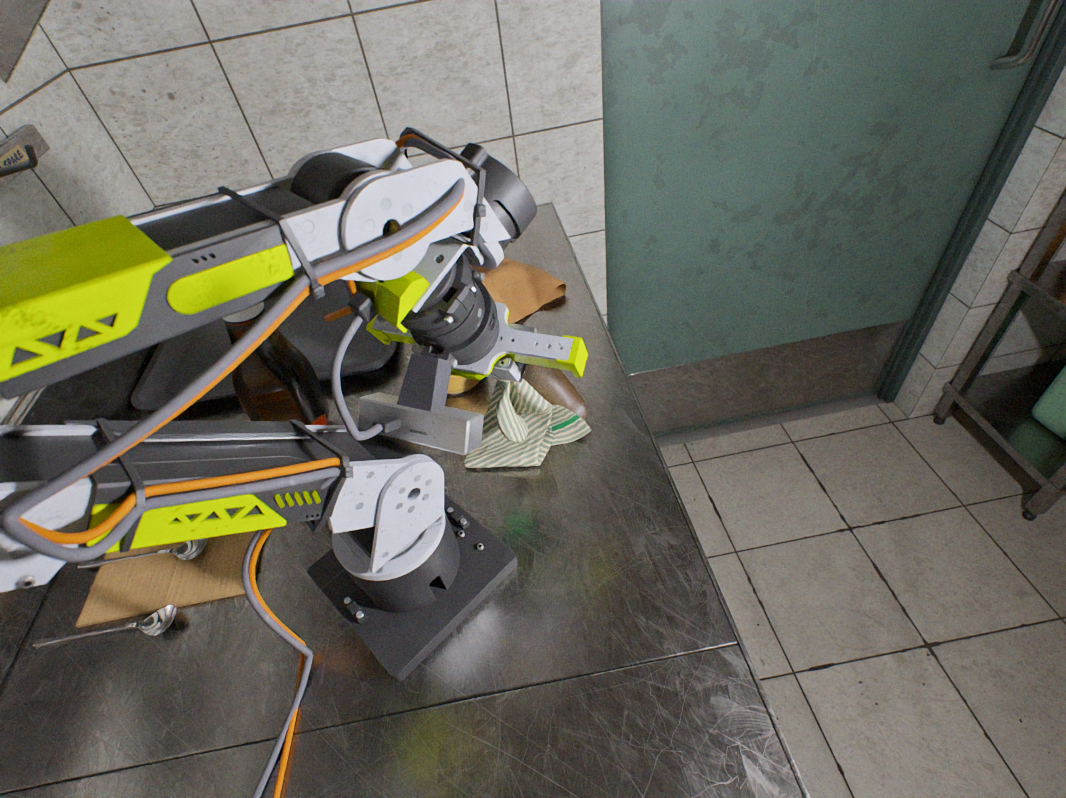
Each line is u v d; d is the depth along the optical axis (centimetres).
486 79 84.6
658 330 139.3
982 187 121.5
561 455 58.9
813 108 105.8
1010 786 102.9
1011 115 111.9
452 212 31.7
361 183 27.5
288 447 35.9
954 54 102.5
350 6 76.0
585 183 98.5
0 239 60.2
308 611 50.4
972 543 135.2
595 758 39.5
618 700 41.9
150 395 74.1
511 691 43.4
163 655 49.3
